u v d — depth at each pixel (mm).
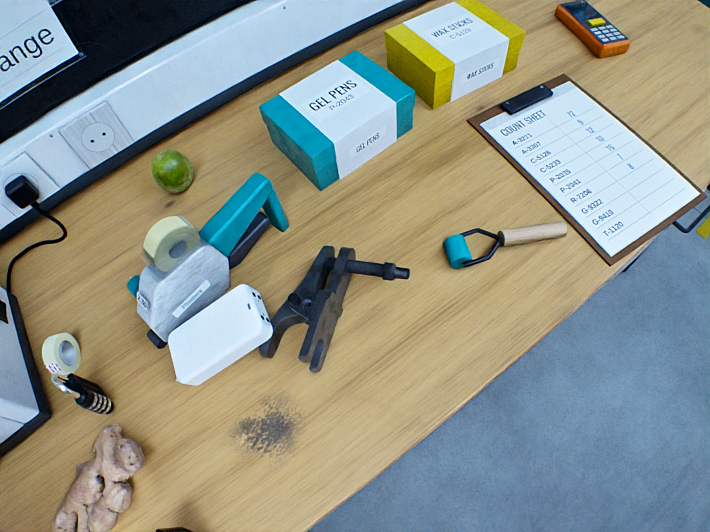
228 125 733
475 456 1272
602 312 1441
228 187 665
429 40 674
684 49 738
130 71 587
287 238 608
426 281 555
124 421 505
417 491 1243
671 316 1406
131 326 566
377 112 603
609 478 1198
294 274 579
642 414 1271
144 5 536
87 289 602
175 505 455
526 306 526
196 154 707
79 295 598
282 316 515
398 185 634
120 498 440
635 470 1198
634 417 1270
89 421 509
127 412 510
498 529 1172
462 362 501
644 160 609
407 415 479
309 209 629
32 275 626
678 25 777
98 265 620
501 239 546
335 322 534
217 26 616
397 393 492
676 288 1451
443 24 692
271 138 690
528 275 545
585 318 1437
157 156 617
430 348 513
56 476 479
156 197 671
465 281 550
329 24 711
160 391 519
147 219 651
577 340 1405
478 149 652
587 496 1183
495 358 500
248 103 755
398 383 497
